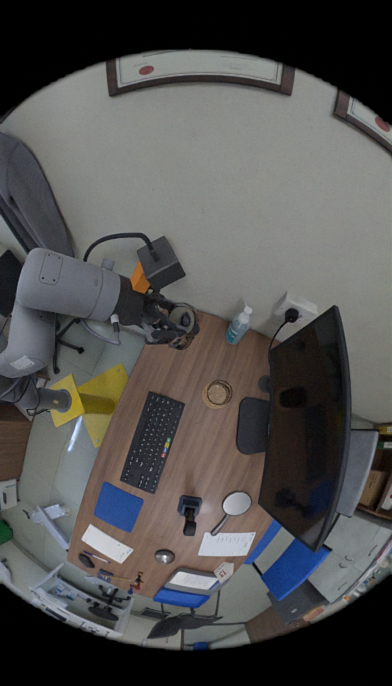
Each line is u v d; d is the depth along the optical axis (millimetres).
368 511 630
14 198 223
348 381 243
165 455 572
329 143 92
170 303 375
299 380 391
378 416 991
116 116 128
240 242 396
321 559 277
